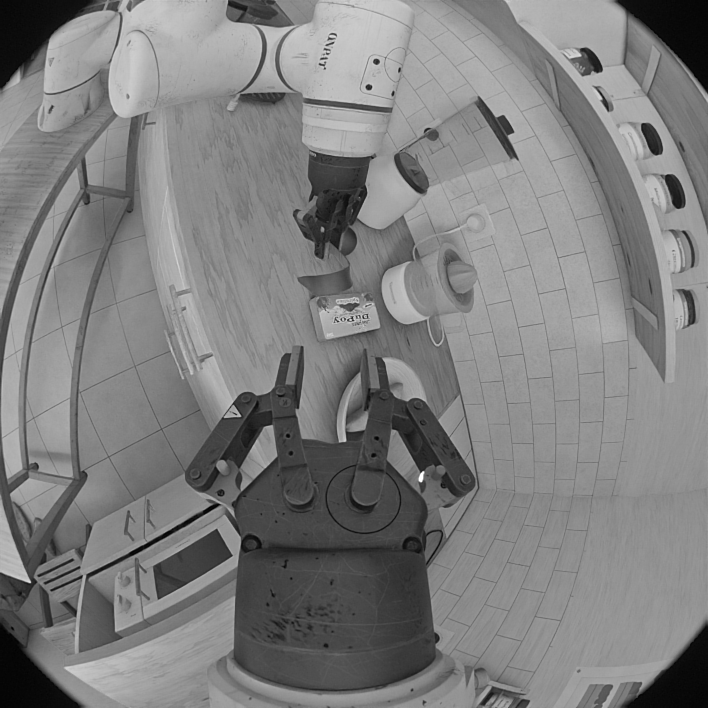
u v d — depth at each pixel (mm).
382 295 581
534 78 261
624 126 138
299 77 158
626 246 298
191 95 127
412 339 646
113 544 428
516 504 705
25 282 467
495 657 250
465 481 105
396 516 94
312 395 440
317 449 115
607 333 428
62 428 597
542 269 501
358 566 59
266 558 62
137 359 888
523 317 581
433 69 401
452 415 747
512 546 558
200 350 536
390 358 488
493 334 658
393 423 144
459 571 562
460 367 769
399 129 573
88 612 168
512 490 764
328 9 79
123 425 809
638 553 252
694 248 133
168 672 127
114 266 814
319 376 454
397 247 655
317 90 161
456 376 787
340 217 343
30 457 438
